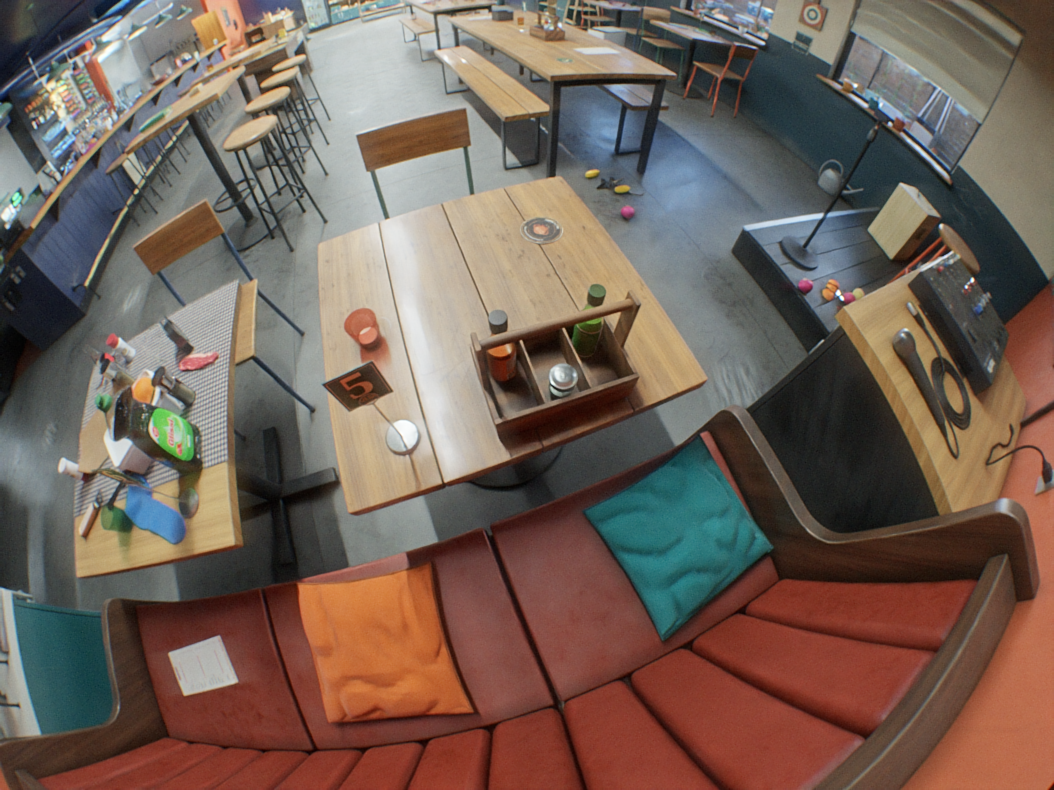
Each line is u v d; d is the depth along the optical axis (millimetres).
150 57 3915
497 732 545
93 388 662
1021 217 756
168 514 524
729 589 733
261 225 2035
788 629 484
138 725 349
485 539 813
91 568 428
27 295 1233
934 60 858
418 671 605
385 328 728
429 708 575
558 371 576
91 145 1533
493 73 2181
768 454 749
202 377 677
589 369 672
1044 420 296
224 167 1630
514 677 660
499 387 656
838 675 284
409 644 630
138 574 1021
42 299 1389
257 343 1618
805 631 445
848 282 1564
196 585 1055
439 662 630
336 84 3511
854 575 492
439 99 2910
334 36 5837
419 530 1237
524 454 610
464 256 819
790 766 188
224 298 788
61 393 1471
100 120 2896
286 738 528
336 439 618
